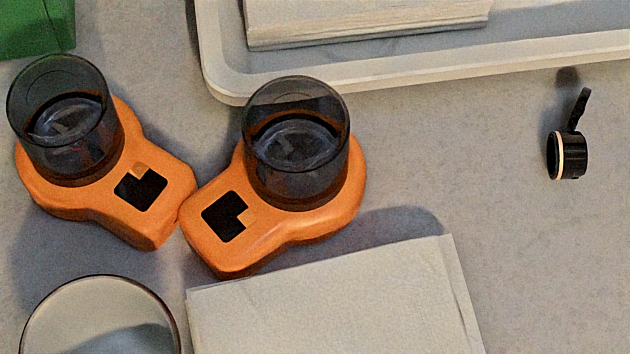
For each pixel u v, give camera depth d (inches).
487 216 26.04
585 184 26.38
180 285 25.35
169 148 26.87
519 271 25.44
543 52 25.71
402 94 27.47
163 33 28.30
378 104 27.35
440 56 25.67
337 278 23.96
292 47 27.79
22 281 25.40
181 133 27.04
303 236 25.12
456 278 24.02
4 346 24.71
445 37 27.96
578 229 25.88
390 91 27.51
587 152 25.54
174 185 25.14
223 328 23.49
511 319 24.94
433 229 25.91
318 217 24.80
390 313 23.61
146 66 27.88
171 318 21.45
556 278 25.35
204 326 23.51
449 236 24.56
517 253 25.63
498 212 26.08
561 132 25.84
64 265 25.57
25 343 21.32
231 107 27.35
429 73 25.58
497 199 26.23
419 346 23.29
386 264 24.07
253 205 24.92
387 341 23.35
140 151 25.52
